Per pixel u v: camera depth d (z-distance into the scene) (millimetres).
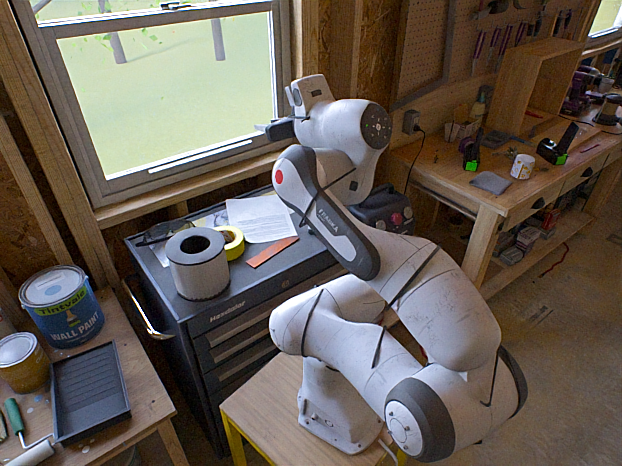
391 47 1913
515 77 2037
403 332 2121
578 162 1936
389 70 1980
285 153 644
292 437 970
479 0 1878
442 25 1809
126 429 1030
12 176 1227
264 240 1367
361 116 624
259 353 1314
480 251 1842
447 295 520
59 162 1157
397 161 2015
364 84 1924
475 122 2118
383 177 2343
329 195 605
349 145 656
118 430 1028
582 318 2349
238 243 1279
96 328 1251
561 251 2817
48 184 1299
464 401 511
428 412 494
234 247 1269
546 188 1772
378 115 637
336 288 817
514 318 2346
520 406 562
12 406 1052
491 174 1801
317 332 746
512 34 2177
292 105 773
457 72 2046
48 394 1105
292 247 1340
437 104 2086
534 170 1875
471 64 2085
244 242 1360
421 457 502
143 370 1163
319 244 1353
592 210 2809
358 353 694
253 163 1614
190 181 1504
